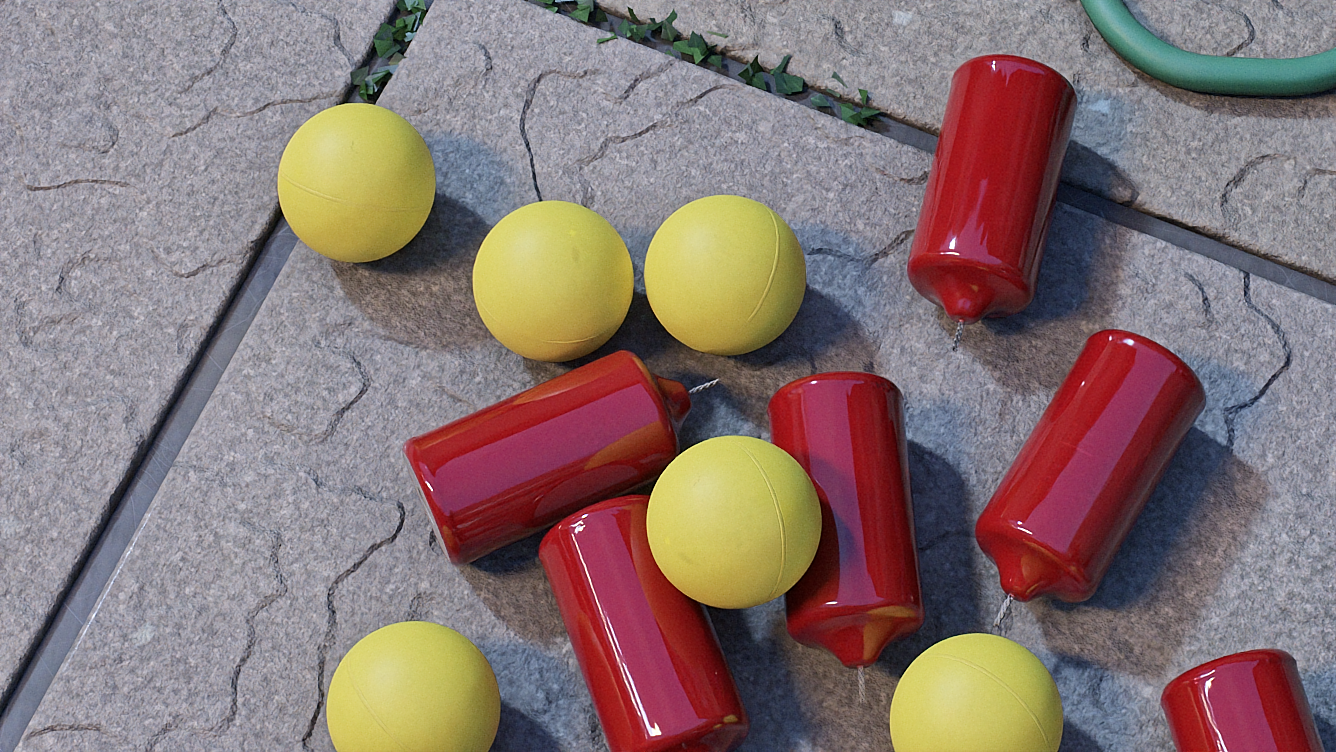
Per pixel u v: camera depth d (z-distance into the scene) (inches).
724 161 47.78
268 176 47.51
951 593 44.09
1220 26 49.24
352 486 44.81
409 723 40.46
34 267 46.60
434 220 47.15
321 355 45.91
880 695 43.27
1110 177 47.75
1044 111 46.09
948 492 44.92
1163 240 47.42
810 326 46.31
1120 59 48.88
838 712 43.13
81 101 48.16
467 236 47.01
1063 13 49.32
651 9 49.23
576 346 44.49
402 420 45.38
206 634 43.55
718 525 40.62
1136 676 43.47
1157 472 43.56
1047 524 42.44
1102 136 48.14
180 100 48.20
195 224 47.04
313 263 46.72
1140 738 42.98
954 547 44.47
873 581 41.98
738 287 44.05
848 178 47.65
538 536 44.45
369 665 40.89
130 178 47.45
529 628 43.71
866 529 42.38
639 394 43.38
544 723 42.96
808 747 42.85
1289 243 47.19
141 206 47.19
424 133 47.95
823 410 43.31
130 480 45.00
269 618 43.70
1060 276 46.82
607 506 42.45
